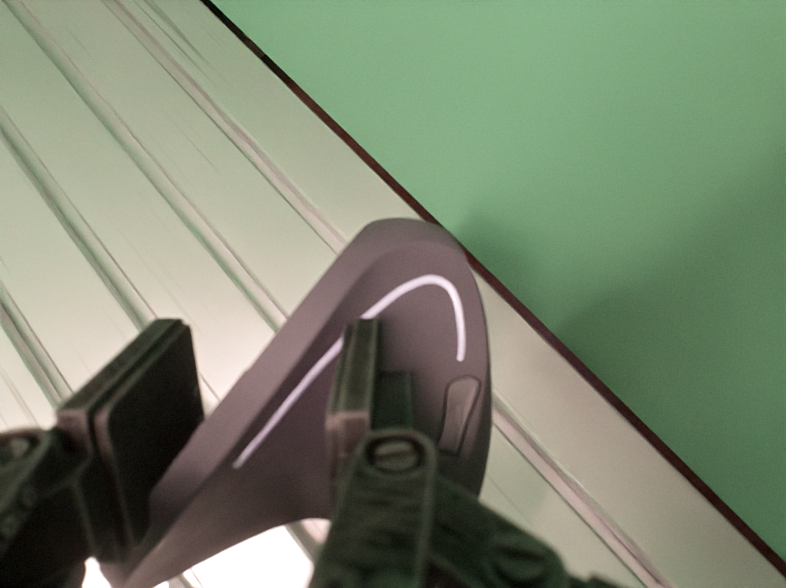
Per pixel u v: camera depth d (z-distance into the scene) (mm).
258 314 249
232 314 249
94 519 80
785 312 138
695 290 160
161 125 290
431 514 67
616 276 186
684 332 176
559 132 163
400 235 130
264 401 101
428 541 64
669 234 154
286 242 265
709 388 185
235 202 273
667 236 155
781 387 157
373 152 282
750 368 162
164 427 101
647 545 218
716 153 125
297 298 254
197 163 281
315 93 293
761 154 116
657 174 143
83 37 312
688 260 154
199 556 122
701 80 117
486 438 135
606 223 173
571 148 163
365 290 119
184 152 283
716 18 106
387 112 242
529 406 239
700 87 118
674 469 231
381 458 74
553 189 183
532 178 188
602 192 165
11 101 291
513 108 172
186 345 112
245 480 112
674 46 117
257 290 267
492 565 61
